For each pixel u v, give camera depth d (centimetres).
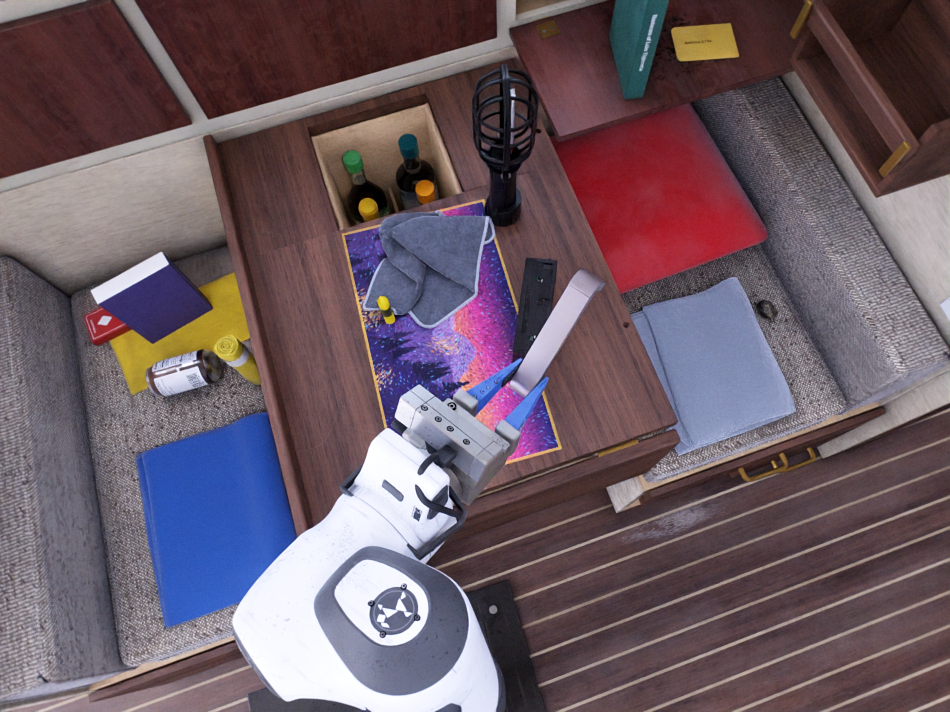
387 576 46.0
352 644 43.4
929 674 148.0
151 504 118.4
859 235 116.5
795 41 110.3
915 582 154.5
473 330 100.0
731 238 126.8
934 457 164.2
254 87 104.1
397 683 42.2
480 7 104.7
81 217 118.3
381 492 52.3
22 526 102.0
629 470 106.8
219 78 100.5
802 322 129.5
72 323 132.7
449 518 54.5
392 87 115.2
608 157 129.6
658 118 133.2
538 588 155.5
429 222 103.0
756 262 133.4
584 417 95.3
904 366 108.3
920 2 95.0
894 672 148.2
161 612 112.9
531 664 148.9
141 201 119.7
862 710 145.8
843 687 147.4
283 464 89.6
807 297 126.7
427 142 126.0
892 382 111.9
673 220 125.0
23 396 109.7
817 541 158.0
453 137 112.1
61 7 84.8
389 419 95.6
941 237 104.7
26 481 104.3
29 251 121.7
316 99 112.5
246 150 111.9
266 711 92.2
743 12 112.6
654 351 125.6
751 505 161.1
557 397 96.3
